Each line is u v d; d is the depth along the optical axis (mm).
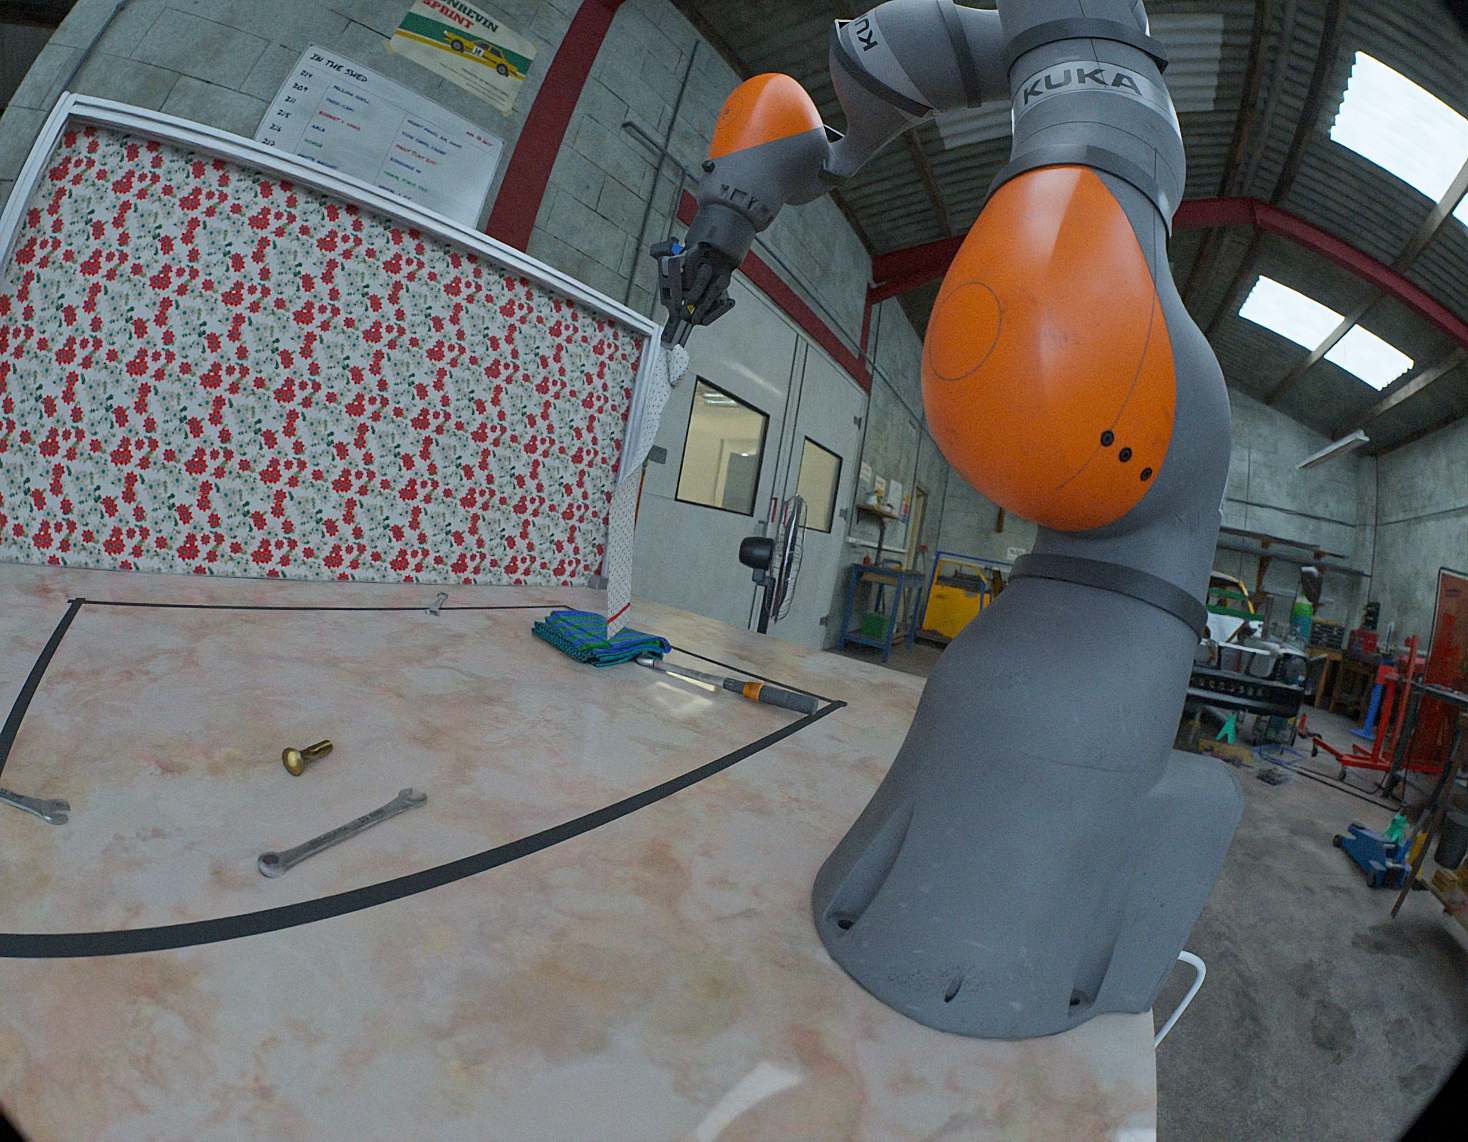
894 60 344
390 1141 86
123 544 547
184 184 484
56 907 77
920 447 7250
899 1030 193
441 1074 130
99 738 212
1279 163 2022
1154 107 188
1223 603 4080
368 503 962
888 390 5685
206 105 717
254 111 856
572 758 473
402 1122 98
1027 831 212
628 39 1908
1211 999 667
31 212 236
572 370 1338
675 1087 153
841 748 609
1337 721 3472
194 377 616
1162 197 191
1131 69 185
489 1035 160
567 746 496
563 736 517
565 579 1438
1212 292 4380
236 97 784
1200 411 193
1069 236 195
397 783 349
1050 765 214
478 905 249
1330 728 3201
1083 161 198
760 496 3663
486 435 1167
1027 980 184
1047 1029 171
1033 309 201
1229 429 211
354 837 268
